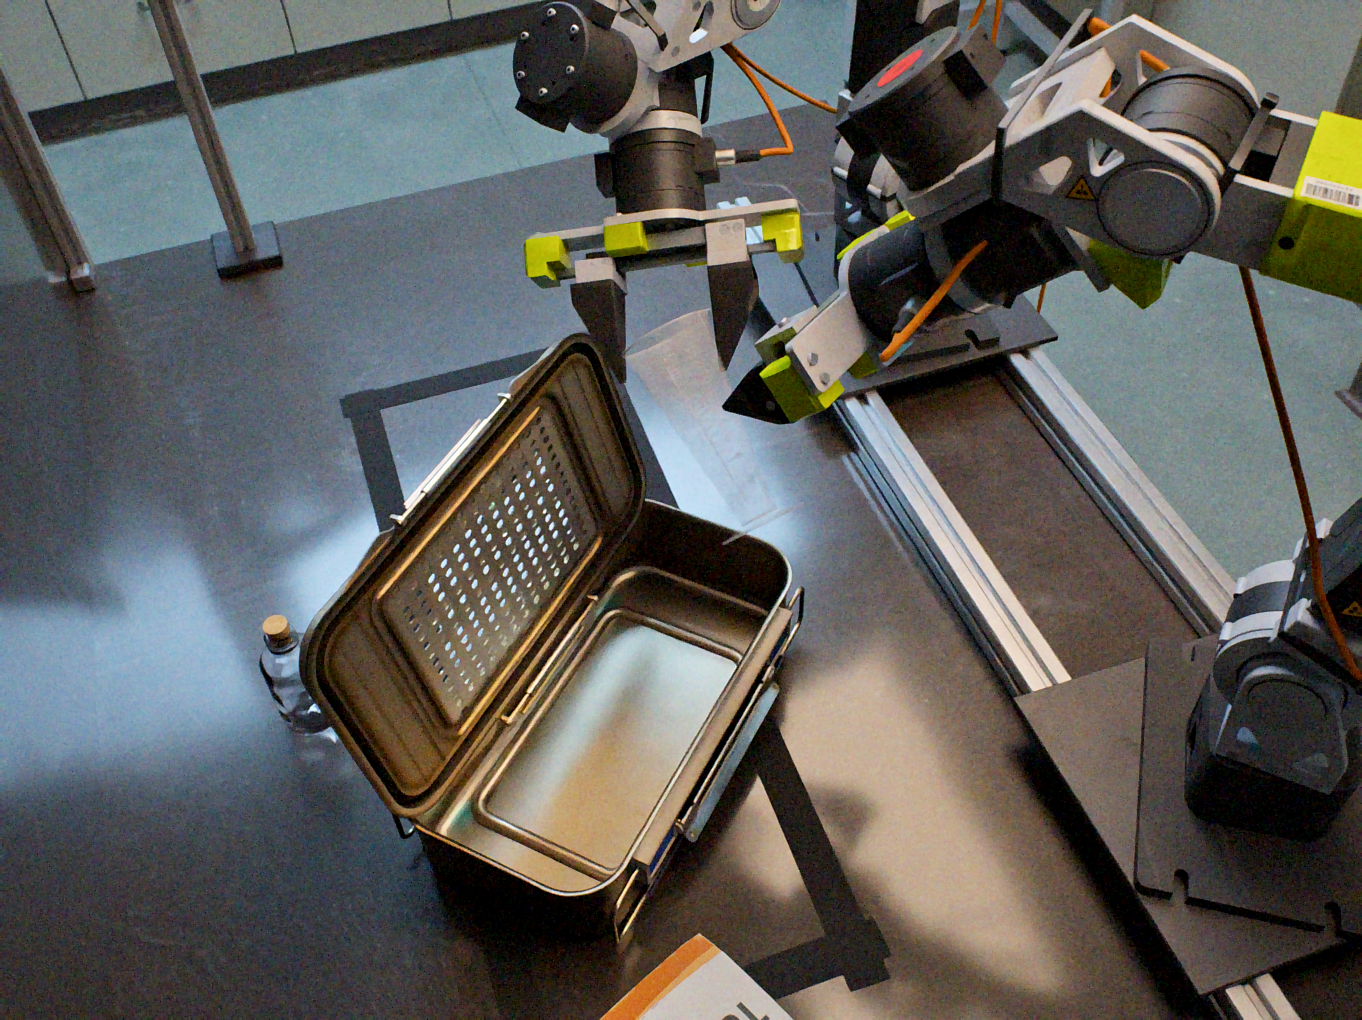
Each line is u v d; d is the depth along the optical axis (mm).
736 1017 706
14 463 878
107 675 930
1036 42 2735
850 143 597
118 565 999
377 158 2768
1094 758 804
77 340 1180
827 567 962
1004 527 980
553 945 779
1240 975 710
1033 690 846
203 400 1120
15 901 662
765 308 1111
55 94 2765
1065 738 814
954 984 752
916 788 837
